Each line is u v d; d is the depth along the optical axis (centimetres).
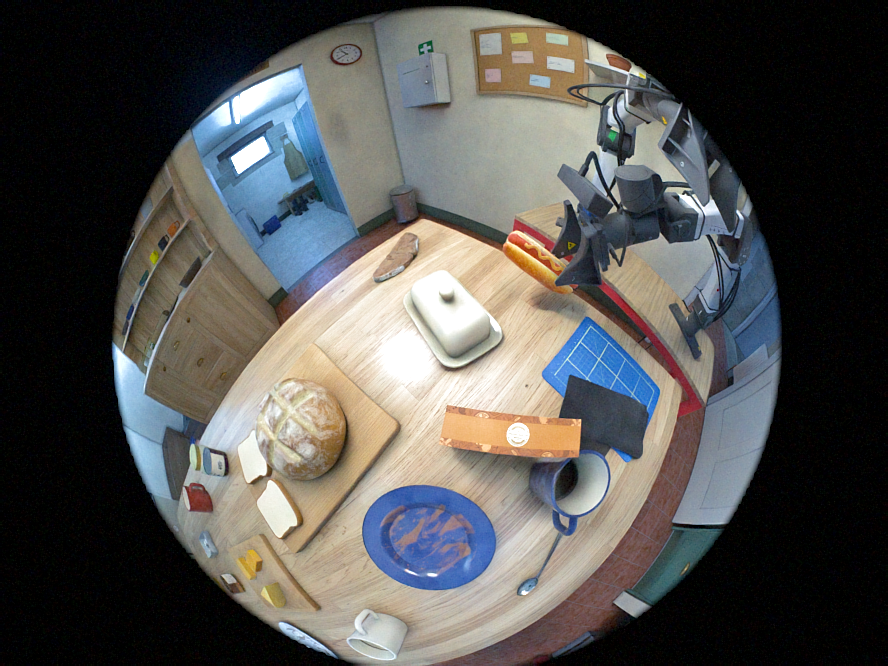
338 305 42.8
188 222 42.7
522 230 66.9
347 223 215.4
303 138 135.6
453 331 30.0
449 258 46.5
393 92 83.3
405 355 35.4
